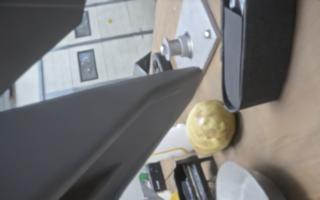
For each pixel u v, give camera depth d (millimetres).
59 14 110
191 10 337
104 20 4323
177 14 430
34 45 109
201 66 347
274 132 220
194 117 288
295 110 186
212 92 349
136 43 4211
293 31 170
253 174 213
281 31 165
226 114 274
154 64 627
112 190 74
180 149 493
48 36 112
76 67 3945
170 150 488
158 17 574
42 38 110
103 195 72
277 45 170
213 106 277
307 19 154
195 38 346
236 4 172
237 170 255
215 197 426
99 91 53
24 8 97
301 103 178
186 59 406
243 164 295
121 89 56
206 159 395
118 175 73
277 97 202
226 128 274
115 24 4312
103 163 63
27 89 3781
